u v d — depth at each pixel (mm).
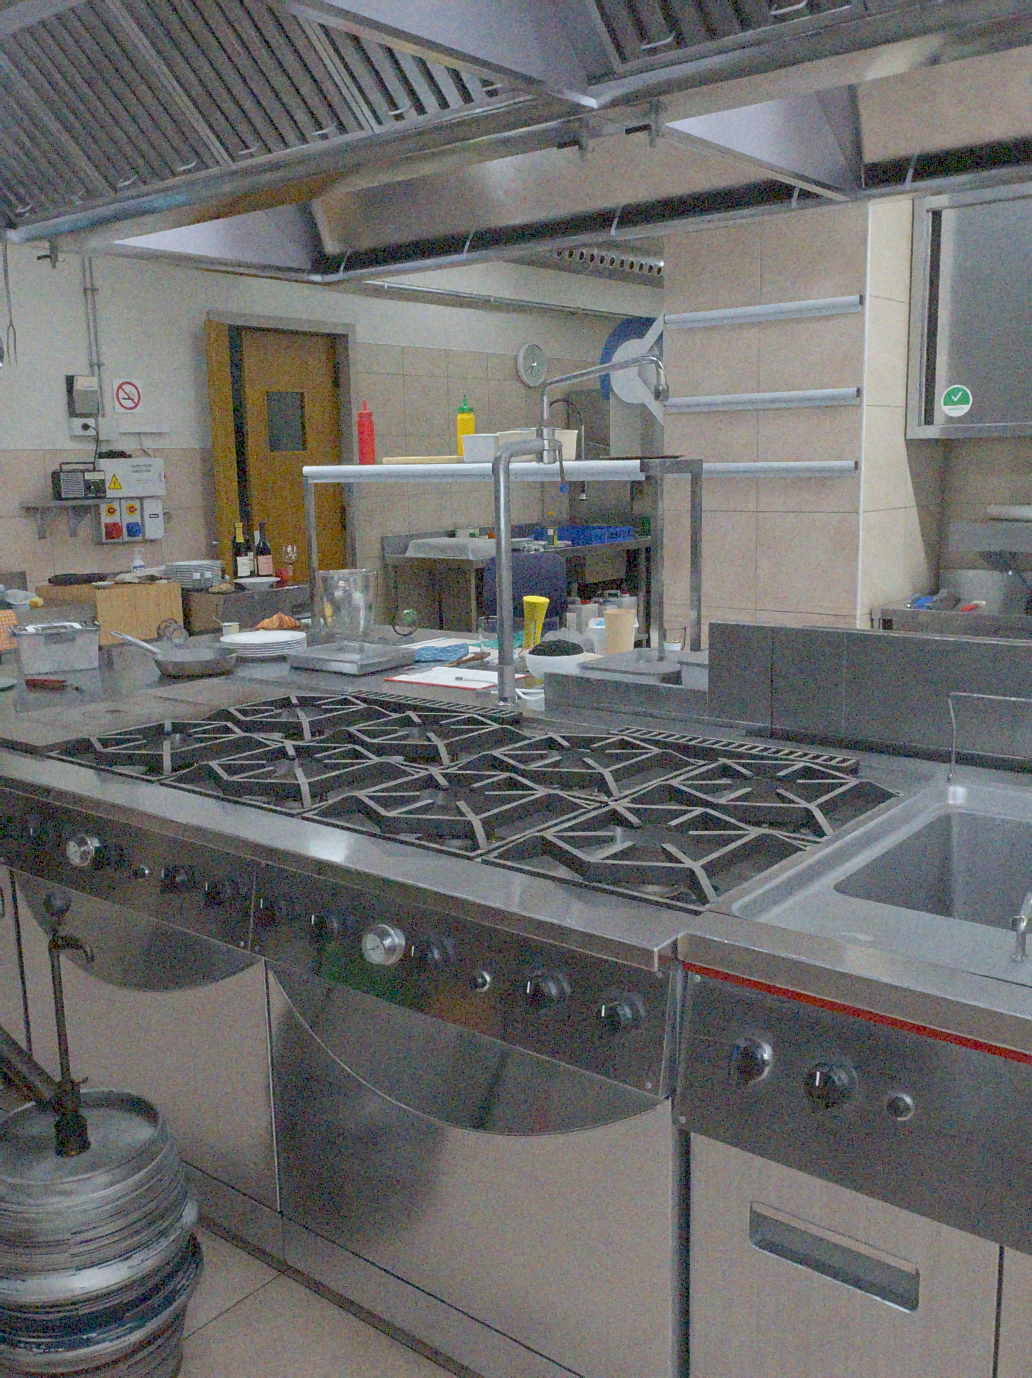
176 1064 2296
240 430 9295
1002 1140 1329
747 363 4556
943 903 2169
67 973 2495
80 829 2358
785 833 1939
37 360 5820
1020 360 4326
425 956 1768
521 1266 1806
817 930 1623
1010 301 4316
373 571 4286
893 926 1630
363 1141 1989
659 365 2546
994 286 4341
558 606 5811
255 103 2837
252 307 6763
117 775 2415
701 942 1518
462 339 8111
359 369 7414
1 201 3603
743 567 4698
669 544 4885
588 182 3712
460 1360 1926
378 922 1866
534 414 8763
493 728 2603
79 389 5927
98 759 2479
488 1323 1870
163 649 3986
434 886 1748
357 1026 1916
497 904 1674
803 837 1917
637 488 9762
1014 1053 1308
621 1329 1702
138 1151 1887
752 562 4671
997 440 4816
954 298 4432
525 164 3733
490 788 2176
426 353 7849
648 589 8840
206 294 6521
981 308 4380
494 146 2651
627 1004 1578
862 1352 1504
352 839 1974
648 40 2284
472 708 2863
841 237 4264
